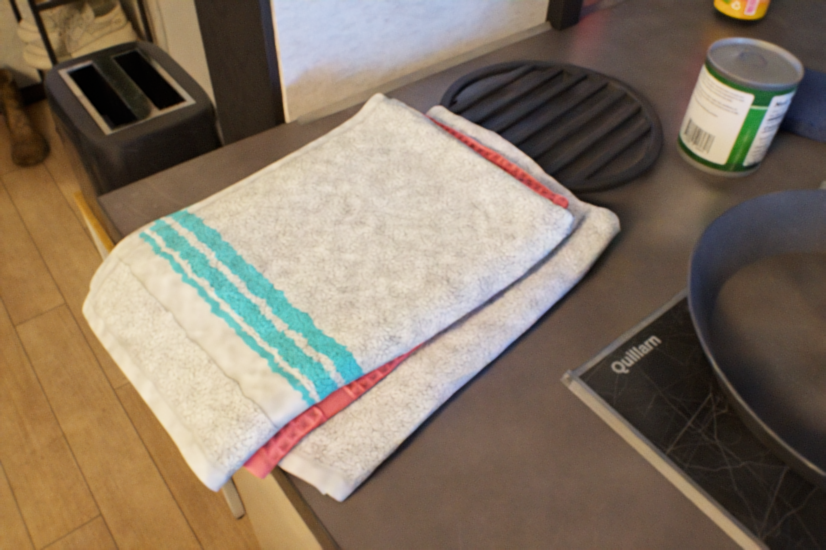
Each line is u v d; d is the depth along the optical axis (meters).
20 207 1.815
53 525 1.215
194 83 0.765
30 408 1.384
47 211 1.806
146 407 1.394
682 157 0.527
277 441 0.322
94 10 1.762
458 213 0.413
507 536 0.318
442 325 0.363
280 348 0.338
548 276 0.404
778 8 0.723
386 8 0.543
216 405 0.325
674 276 0.439
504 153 0.473
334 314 0.356
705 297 0.397
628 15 0.698
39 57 1.681
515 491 0.334
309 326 0.350
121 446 1.331
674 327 0.402
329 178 0.434
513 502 0.330
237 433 0.309
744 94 0.462
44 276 1.642
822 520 0.320
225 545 1.201
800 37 0.678
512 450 0.350
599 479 0.339
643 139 0.544
